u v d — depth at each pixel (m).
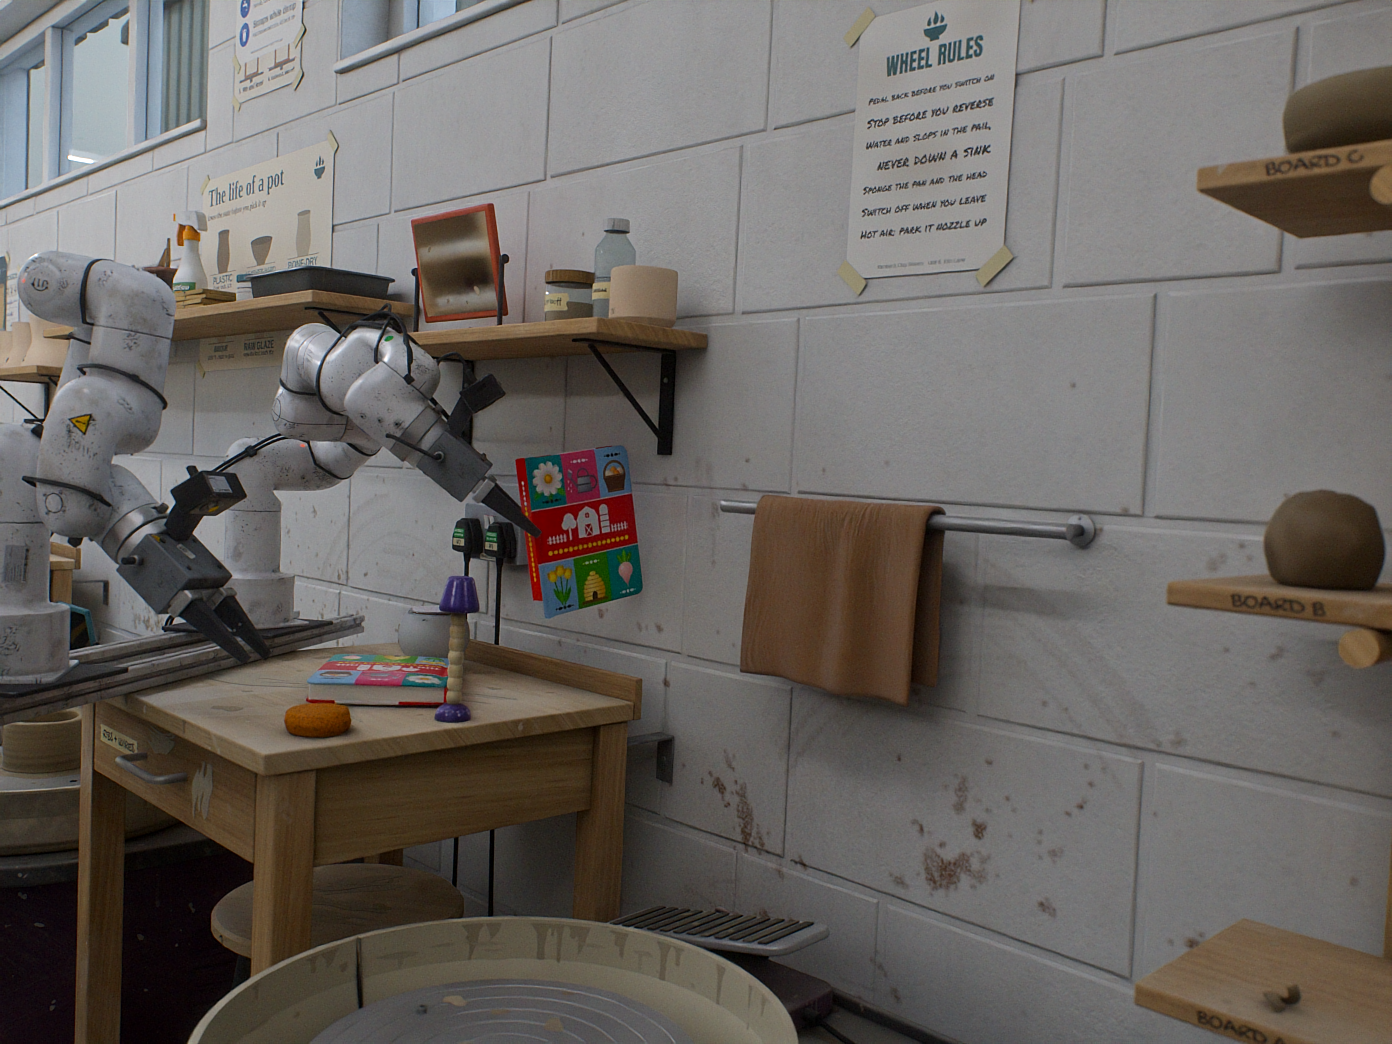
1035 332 1.257
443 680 1.512
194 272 2.490
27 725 1.856
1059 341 1.237
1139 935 1.181
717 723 1.582
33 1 3.724
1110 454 1.198
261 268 2.514
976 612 1.310
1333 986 0.917
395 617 2.147
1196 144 1.138
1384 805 1.028
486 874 1.950
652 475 1.671
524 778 1.475
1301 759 1.072
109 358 1.320
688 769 1.621
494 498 1.509
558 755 1.510
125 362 1.323
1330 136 0.861
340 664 1.563
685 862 1.625
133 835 1.795
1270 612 0.847
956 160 1.322
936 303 1.346
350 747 1.287
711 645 1.590
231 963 1.950
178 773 1.392
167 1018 1.906
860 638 1.319
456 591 1.397
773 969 1.352
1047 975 1.248
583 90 1.776
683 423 1.628
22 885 1.666
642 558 1.687
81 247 3.286
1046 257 1.249
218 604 1.369
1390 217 0.931
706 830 1.597
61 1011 1.821
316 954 1.188
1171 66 1.155
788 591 1.395
